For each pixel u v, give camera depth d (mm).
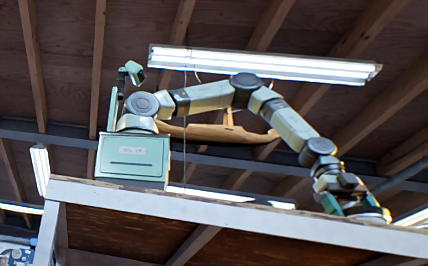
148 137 1150
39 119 4324
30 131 4697
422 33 2678
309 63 2748
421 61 2829
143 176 1090
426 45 2751
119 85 1521
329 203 958
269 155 4218
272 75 2904
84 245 1388
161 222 1035
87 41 3401
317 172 1036
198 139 3138
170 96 1288
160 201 882
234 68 2950
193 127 3165
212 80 3499
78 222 1179
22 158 5727
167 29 3105
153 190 899
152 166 1096
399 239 790
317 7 2672
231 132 3115
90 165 5047
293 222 828
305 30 2850
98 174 1128
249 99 1280
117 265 1445
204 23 2981
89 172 5234
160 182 1073
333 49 2917
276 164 4046
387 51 2860
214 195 4882
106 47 3416
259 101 1234
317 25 2793
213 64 2937
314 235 811
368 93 3250
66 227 1233
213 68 2981
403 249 780
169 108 1277
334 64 2721
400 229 801
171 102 1274
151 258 1354
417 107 3272
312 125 3748
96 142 4442
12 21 3379
